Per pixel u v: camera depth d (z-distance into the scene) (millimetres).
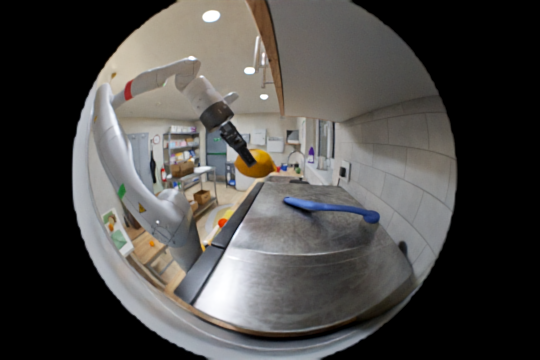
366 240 124
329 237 160
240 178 3371
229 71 1021
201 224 1795
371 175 261
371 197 250
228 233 181
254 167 262
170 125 2582
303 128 1854
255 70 192
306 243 156
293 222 216
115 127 56
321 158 953
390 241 89
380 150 210
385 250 79
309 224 205
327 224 198
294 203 271
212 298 58
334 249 131
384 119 165
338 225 188
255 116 3329
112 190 694
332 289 65
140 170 1469
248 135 3419
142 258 368
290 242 162
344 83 147
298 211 256
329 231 176
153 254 500
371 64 51
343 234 159
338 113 359
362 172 318
